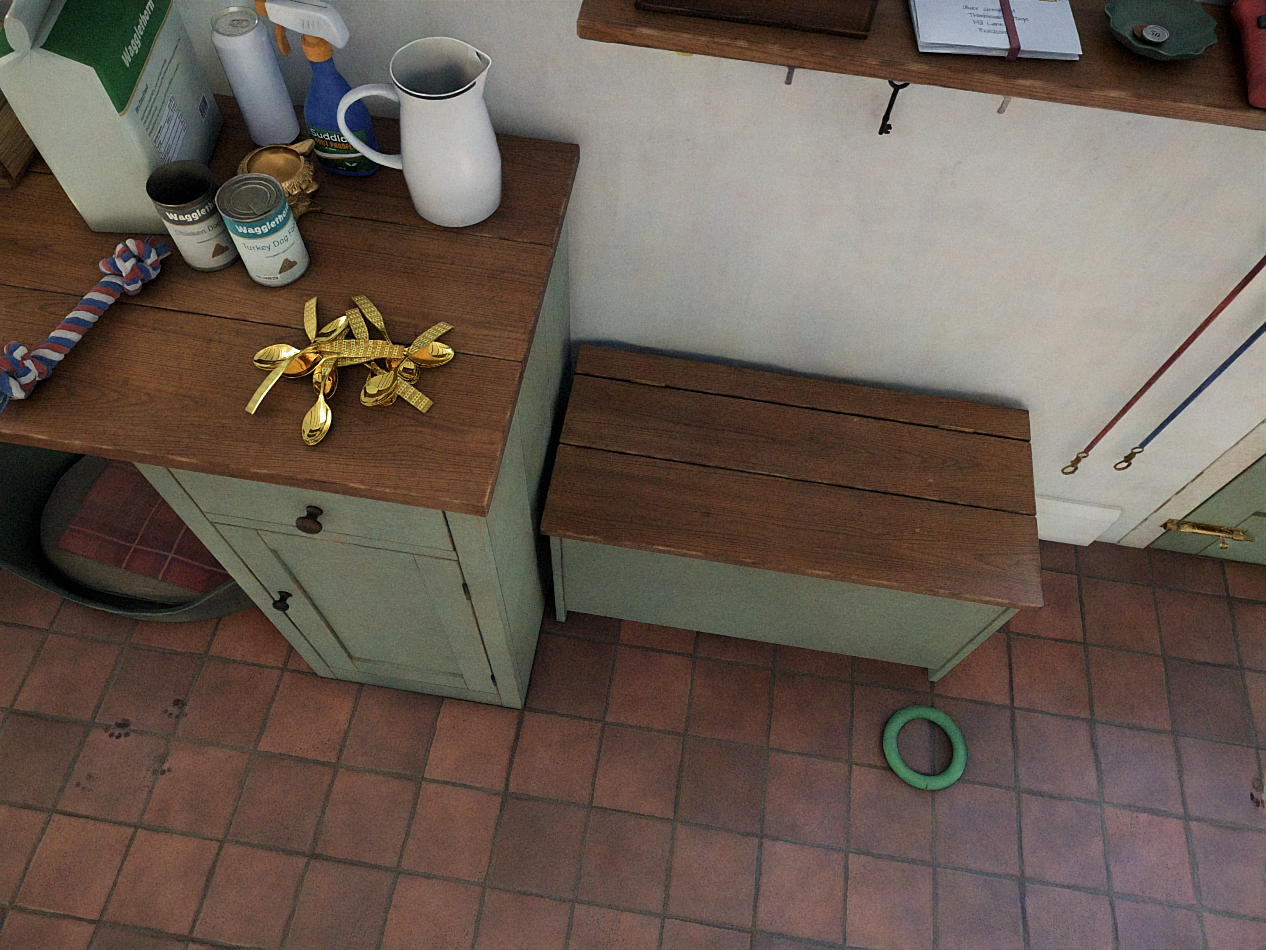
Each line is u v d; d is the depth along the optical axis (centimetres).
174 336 104.9
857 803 169.6
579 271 148.9
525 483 134.7
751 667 181.5
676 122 120.7
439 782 168.3
